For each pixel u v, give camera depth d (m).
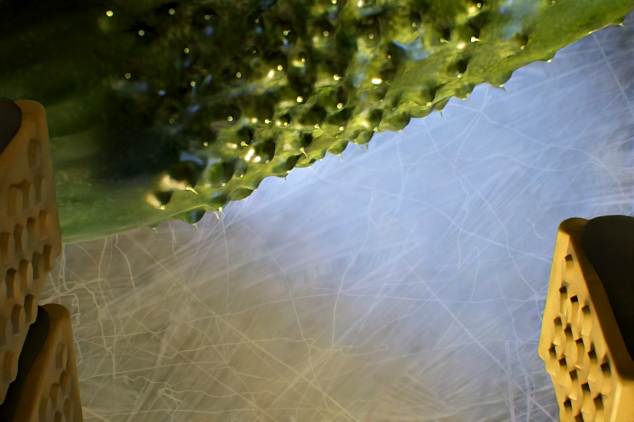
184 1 0.147
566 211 0.254
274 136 0.156
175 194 0.154
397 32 0.157
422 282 0.246
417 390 0.266
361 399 0.259
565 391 0.125
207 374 0.233
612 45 0.231
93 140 0.145
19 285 0.110
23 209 0.113
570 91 0.233
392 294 0.244
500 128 0.230
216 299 0.223
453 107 0.222
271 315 0.232
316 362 0.246
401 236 0.235
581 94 0.235
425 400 0.270
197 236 0.212
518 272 0.258
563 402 0.124
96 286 0.208
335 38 0.154
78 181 0.147
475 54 0.166
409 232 0.236
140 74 0.144
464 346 0.265
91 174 0.147
